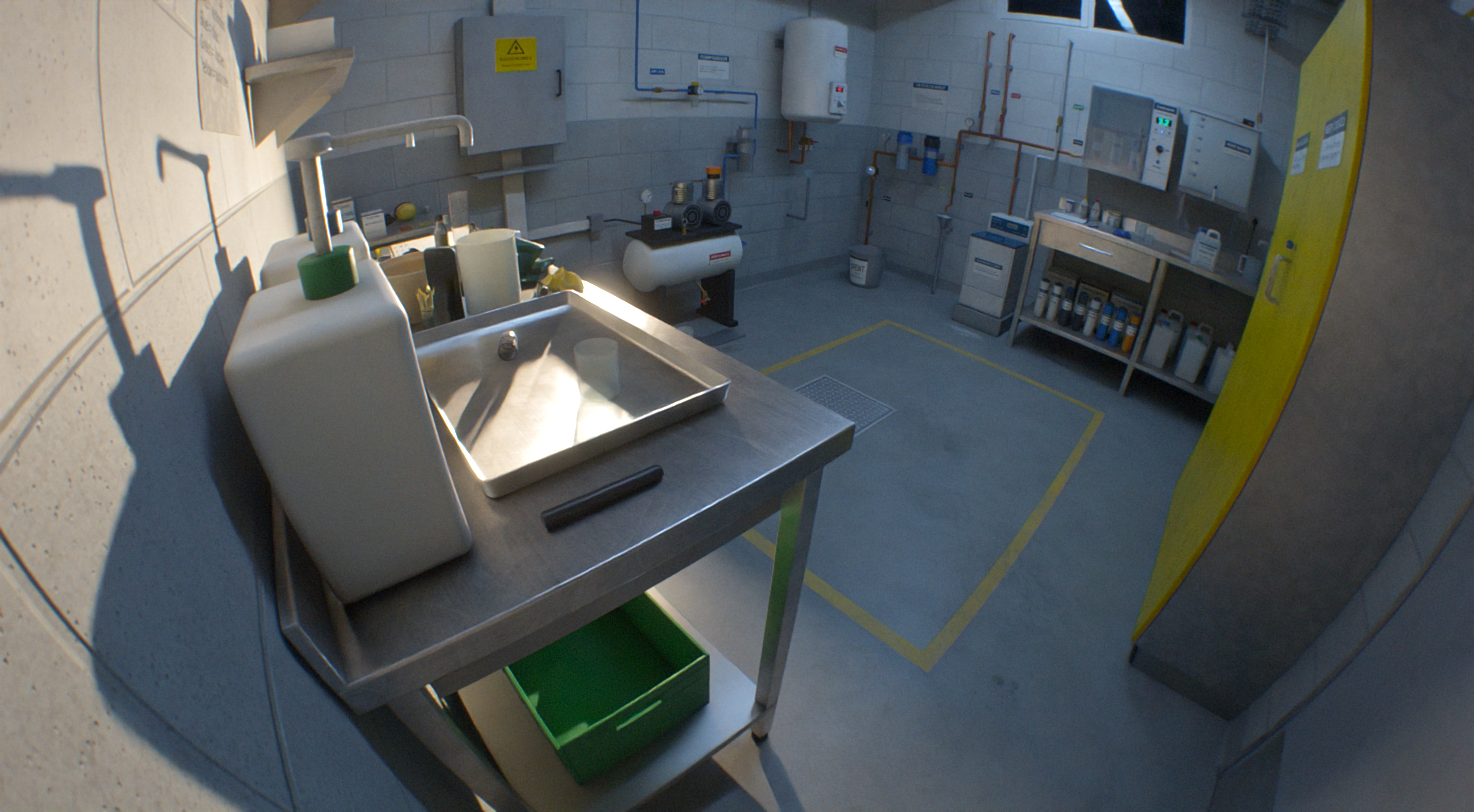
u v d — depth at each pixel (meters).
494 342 0.788
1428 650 0.257
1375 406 0.533
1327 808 0.297
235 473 0.274
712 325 3.146
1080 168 2.802
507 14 1.859
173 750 0.079
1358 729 0.345
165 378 0.187
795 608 0.805
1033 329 3.381
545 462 0.504
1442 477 0.378
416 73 1.770
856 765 1.001
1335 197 0.559
